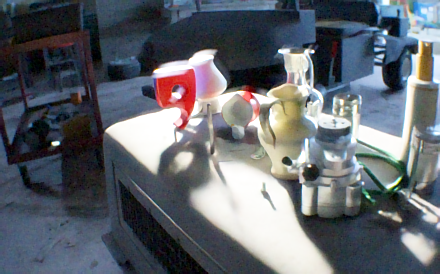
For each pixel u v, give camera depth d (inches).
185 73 27.94
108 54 188.26
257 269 14.64
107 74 191.56
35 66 254.85
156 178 22.75
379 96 117.88
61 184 72.77
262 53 70.63
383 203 16.84
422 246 13.18
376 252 13.46
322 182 15.85
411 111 18.62
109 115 118.41
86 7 251.15
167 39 83.66
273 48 71.78
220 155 24.21
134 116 114.96
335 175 15.65
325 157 14.89
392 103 109.54
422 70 17.65
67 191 69.72
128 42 191.05
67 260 48.79
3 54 58.97
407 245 13.46
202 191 19.96
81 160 84.43
